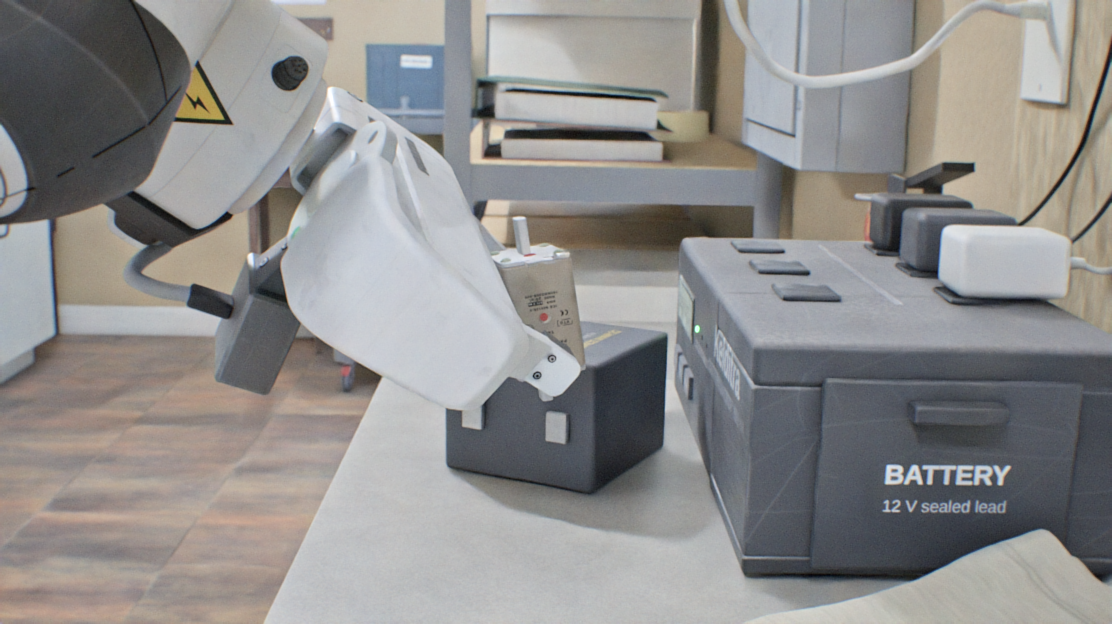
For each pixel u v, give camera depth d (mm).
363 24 4752
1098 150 729
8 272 4099
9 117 301
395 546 593
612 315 1815
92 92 308
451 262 460
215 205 458
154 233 489
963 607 490
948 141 1065
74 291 4964
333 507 641
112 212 513
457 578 559
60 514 3075
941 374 541
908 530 550
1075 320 598
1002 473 544
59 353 4663
